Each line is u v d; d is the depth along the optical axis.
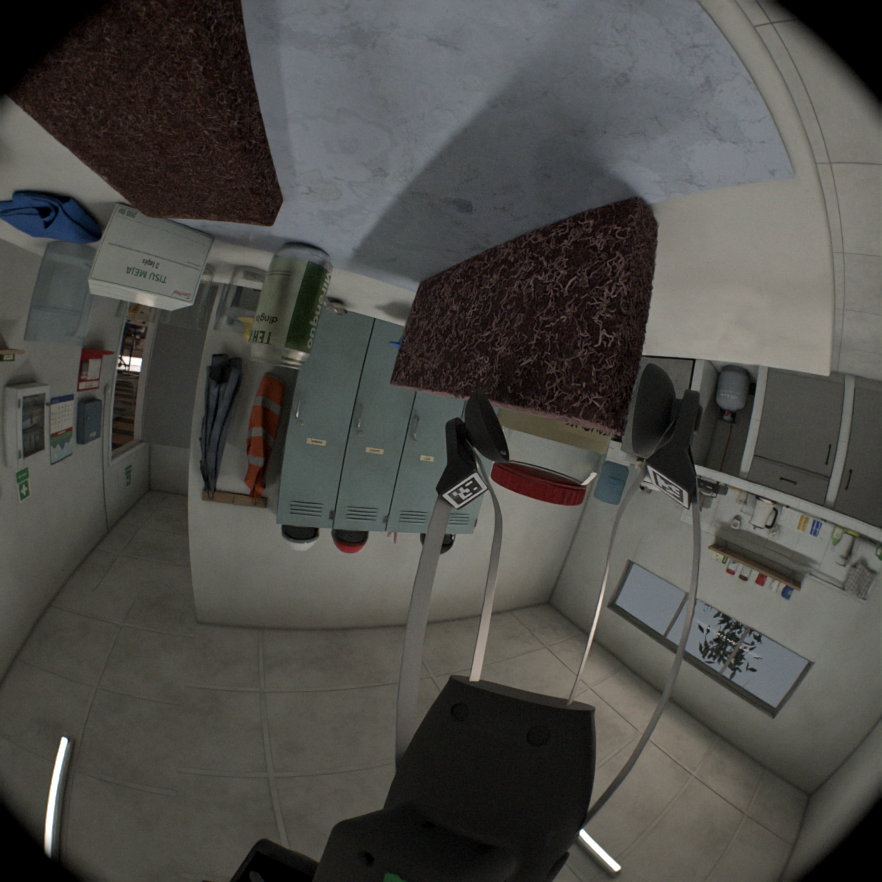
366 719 1.496
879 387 0.605
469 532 2.027
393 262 0.276
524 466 0.430
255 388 1.662
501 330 0.181
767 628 1.321
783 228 0.068
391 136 0.106
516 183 0.128
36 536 0.996
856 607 0.720
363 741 1.330
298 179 0.147
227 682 1.394
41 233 0.111
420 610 0.121
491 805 0.050
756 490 1.327
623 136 0.073
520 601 3.125
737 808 0.546
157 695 1.040
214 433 1.474
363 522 1.695
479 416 0.145
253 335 0.259
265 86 0.066
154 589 1.821
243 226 0.214
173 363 2.922
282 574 1.977
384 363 1.544
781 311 0.124
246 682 1.460
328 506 1.590
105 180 0.078
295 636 2.029
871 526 0.607
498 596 2.946
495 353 0.185
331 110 0.087
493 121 0.088
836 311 0.553
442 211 0.173
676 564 2.175
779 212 0.062
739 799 0.610
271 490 1.834
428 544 0.135
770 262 0.094
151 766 0.623
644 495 2.588
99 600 1.381
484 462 1.944
